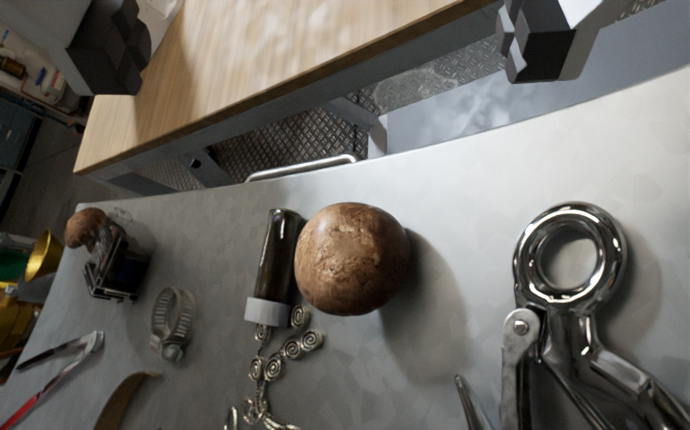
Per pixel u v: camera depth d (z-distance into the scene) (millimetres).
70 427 270
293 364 186
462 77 1342
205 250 271
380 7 342
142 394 239
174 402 219
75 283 376
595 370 108
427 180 198
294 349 187
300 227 231
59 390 302
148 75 591
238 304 229
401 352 160
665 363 108
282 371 185
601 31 850
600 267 125
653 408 98
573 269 139
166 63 565
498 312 146
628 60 784
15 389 349
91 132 664
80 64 86
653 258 123
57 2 83
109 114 637
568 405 117
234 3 510
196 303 251
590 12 81
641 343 113
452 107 998
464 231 174
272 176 378
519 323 126
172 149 515
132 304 295
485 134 191
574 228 140
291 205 244
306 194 241
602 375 107
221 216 278
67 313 357
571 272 138
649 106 150
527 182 168
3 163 4515
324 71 361
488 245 164
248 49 439
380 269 164
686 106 141
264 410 177
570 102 824
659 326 113
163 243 307
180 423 209
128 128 557
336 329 184
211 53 489
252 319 190
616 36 823
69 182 3252
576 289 126
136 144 517
